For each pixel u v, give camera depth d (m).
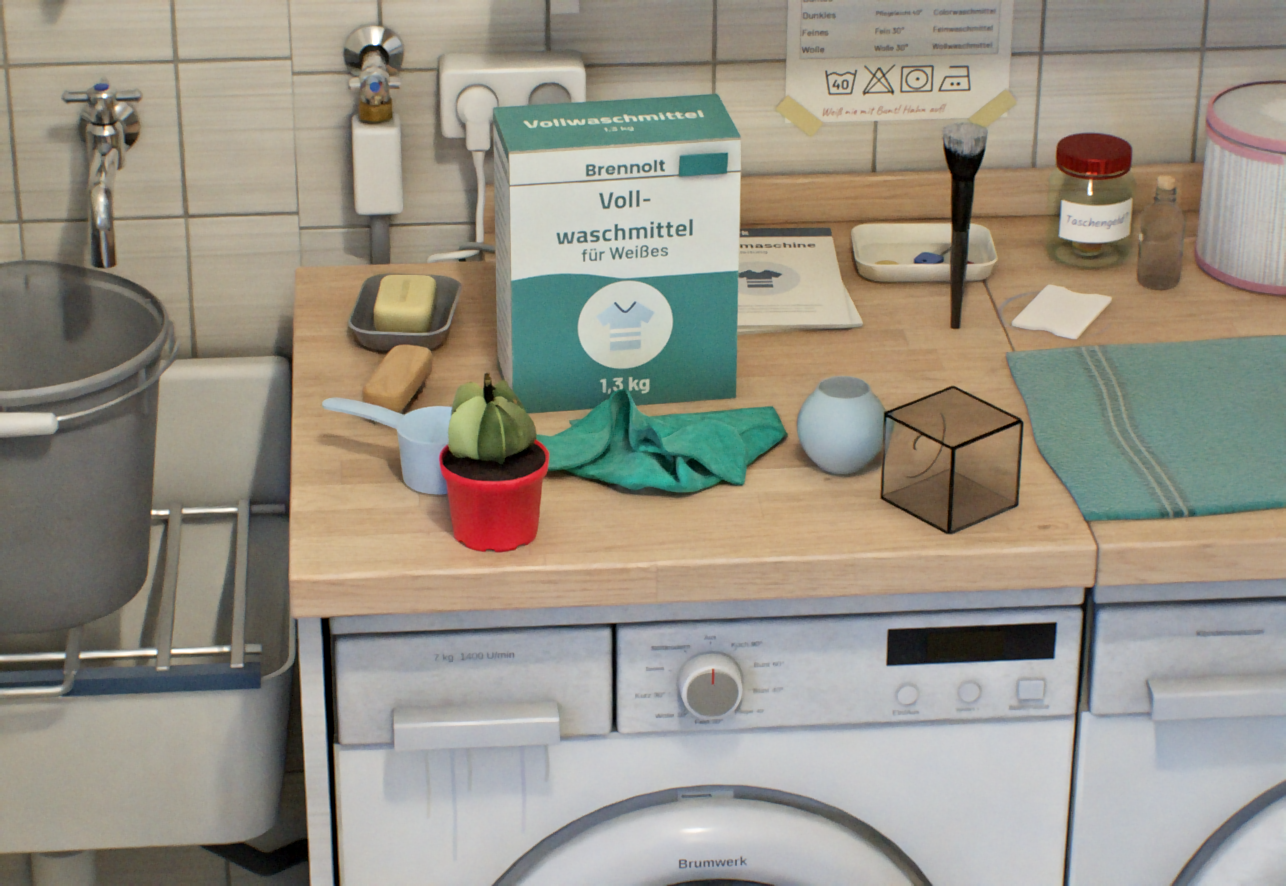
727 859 2.628
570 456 2.631
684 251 2.684
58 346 3.016
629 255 2.677
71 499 2.840
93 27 2.954
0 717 2.862
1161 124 3.084
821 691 2.610
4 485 2.815
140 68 2.976
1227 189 2.927
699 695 2.577
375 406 2.630
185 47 2.970
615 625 2.585
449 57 2.982
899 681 2.612
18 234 3.040
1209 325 2.883
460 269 2.986
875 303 2.923
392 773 2.619
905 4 3.007
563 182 2.639
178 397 3.085
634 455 2.612
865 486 2.614
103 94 2.908
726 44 3.012
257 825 2.963
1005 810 2.684
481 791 2.634
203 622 3.177
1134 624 2.606
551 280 2.675
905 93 3.047
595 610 2.562
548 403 2.725
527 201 2.640
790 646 2.589
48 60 2.965
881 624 2.587
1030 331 2.871
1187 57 3.055
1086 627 2.631
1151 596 2.598
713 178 2.659
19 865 3.353
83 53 2.965
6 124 2.989
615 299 2.693
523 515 2.508
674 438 2.630
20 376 3.025
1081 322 2.877
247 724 2.890
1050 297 2.924
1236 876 2.686
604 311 2.696
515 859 2.666
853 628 2.586
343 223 3.061
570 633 2.568
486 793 2.635
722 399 2.752
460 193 3.057
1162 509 2.570
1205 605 2.607
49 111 2.987
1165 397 2.748
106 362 3.005
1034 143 3.084
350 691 2.574
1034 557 2.528
